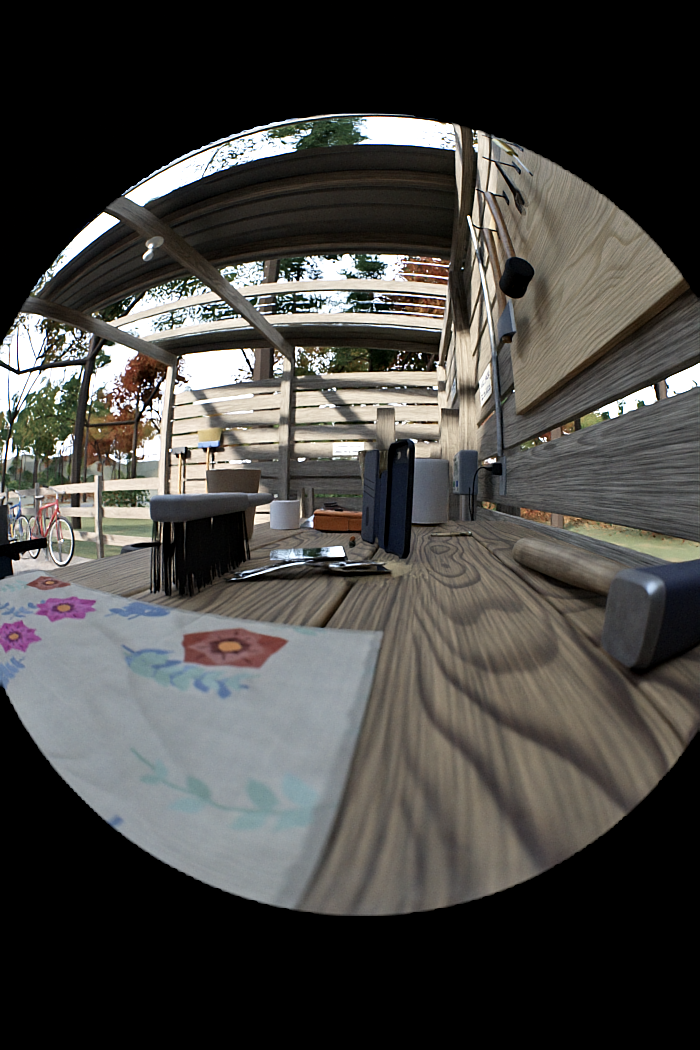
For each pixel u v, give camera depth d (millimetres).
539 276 523
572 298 411
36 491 4484
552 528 666
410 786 73
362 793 71
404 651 165
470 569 345
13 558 710
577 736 81
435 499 757
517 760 77
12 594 151
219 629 179
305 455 3544
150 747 73
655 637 101
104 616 169
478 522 885
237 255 1700
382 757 87
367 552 448
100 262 1349
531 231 475
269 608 225
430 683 132
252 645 162
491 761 80
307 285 2239
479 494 1569
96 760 54
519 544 345
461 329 1599
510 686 123
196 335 3311
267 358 6402
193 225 1346
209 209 1133
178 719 92
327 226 1543
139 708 91
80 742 58
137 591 238
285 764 80
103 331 2336
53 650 107
